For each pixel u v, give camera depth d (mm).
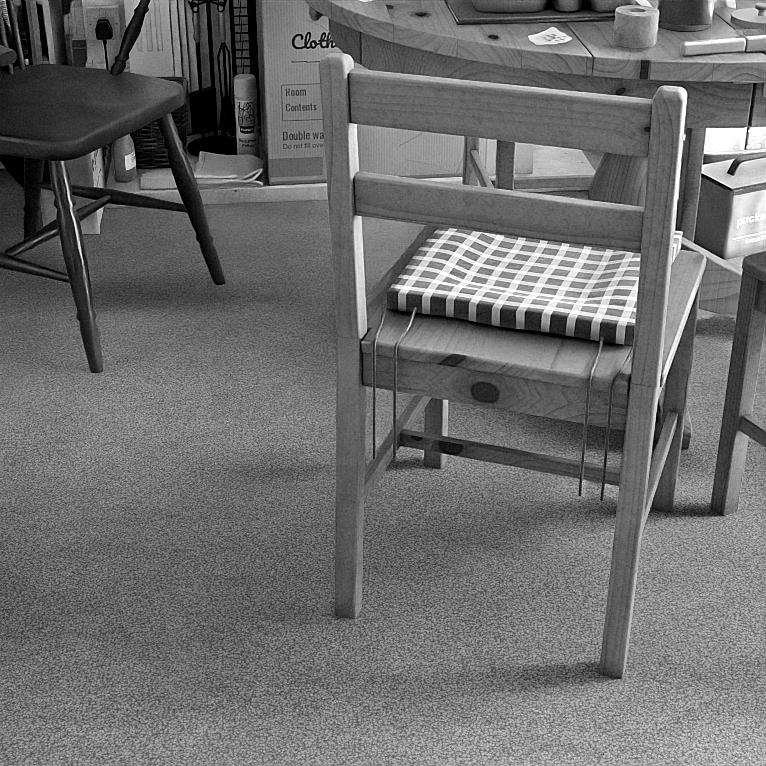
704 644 2012
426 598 2105
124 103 2755
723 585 2133
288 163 3464
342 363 1889
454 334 1880
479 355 1827
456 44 2021
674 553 2205
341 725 1867
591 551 2209
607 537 2243
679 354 2166
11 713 1887
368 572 2161
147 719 1877
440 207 1719
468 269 2012
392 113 1668
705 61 1917
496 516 2294
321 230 3340
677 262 2085
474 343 1857
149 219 3400
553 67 1963
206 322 2913
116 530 2259
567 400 1812
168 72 3743
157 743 1837
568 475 2095
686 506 2320
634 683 1939
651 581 2142
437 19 2110
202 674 1956
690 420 2451
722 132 3434
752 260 2092
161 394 2648
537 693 1922
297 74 3359
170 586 2131
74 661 1980
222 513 2302
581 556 2198
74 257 2643
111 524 2274
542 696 1916
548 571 2164
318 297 3018
